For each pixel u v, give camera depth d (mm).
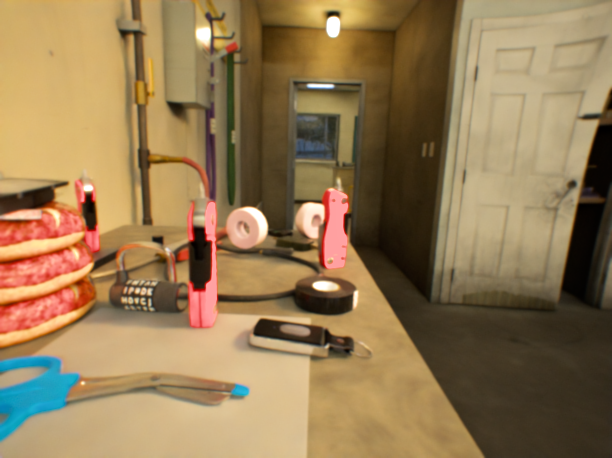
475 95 2668
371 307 406
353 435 218
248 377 266
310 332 313
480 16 2578
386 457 203
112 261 544
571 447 1579
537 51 2573
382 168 4659
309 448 208
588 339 2487
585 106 2606
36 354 288
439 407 245
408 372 285
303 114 8606
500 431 1602
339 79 4436
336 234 534
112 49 859
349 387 264
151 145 1110
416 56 3542
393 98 4352
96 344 304
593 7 2576
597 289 3009
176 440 206
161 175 1199
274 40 4359
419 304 2969
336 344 304
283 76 4439
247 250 602
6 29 579
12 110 572
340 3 3605
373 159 4637
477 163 2756
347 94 8469
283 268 535
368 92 4478
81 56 739
